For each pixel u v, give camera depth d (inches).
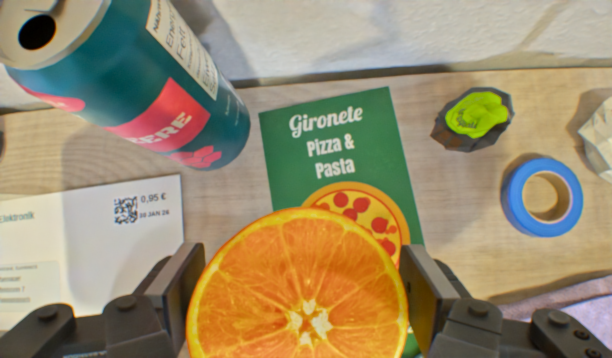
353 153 10.06
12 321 10.57
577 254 8.80
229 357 4.18
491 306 3.39
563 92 9.57
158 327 3.11
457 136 9.05
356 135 10.14
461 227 9.36
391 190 9.75
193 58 6.31
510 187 8.78
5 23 4.56
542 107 9.58
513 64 10.53
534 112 9.59
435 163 9.74
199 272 4.89
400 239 9.50
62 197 11.05
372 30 8.78
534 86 9.71
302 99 10.59
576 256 8.80
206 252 10.18
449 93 10.02
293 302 4.39
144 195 10.65
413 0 7.61
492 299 8.93
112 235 10.57
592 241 8.79
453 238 9.34
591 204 8.96
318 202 9.96
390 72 11.10
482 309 3.26
